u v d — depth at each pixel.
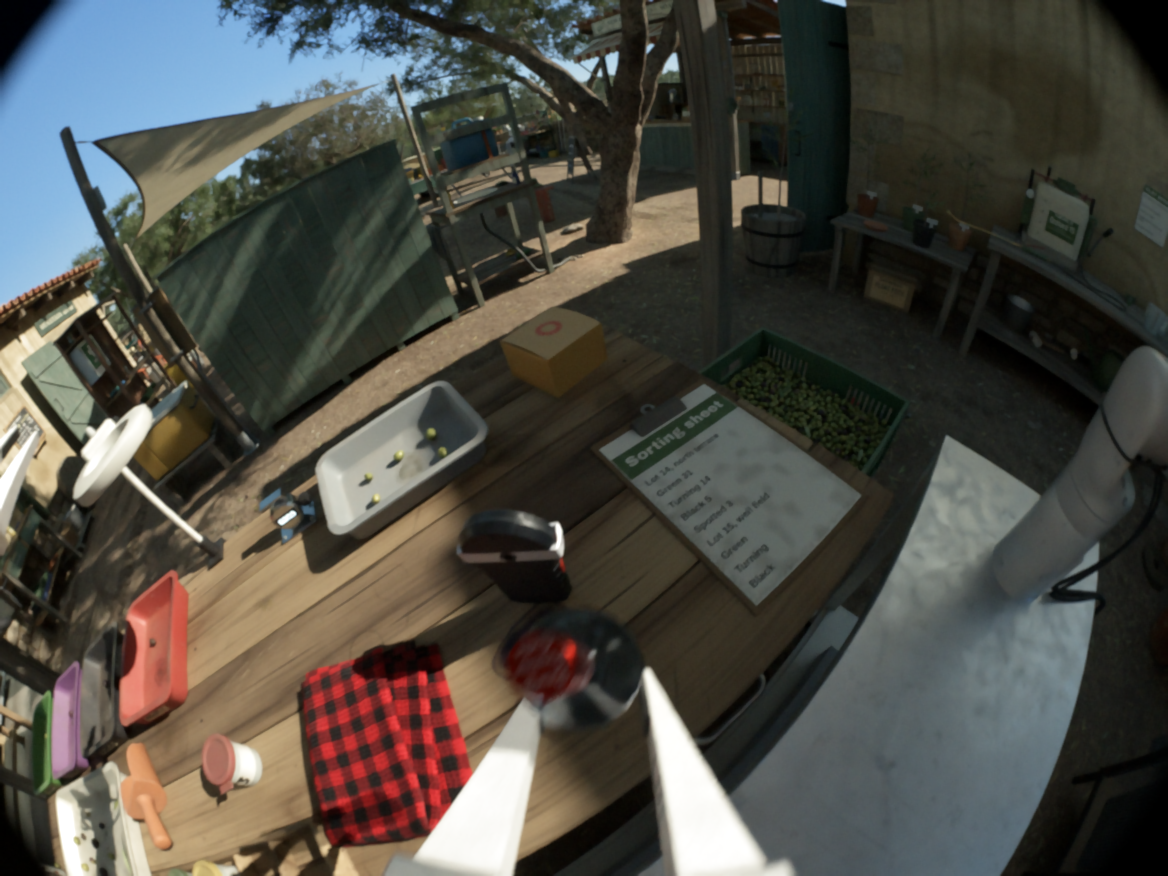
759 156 6.013
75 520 2.140
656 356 0.705
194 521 1.973
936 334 1.820
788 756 0.269
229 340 1.941
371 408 2.350
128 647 0.382
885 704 0.270
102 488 0.221
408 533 0.534
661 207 4.182
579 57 4.668
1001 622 0.268
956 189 1.509
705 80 0.819
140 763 0.227
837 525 0.414
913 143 1.564
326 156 10.778
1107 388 0.931
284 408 2.417
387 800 0.270
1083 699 0.442
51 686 0.351
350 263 2.235
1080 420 1.144
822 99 1.868
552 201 5.292
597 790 0.283
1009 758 0.165
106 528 2.226
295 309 2.152
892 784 0.212
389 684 0.368
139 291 1.376
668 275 2.824
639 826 0.632
